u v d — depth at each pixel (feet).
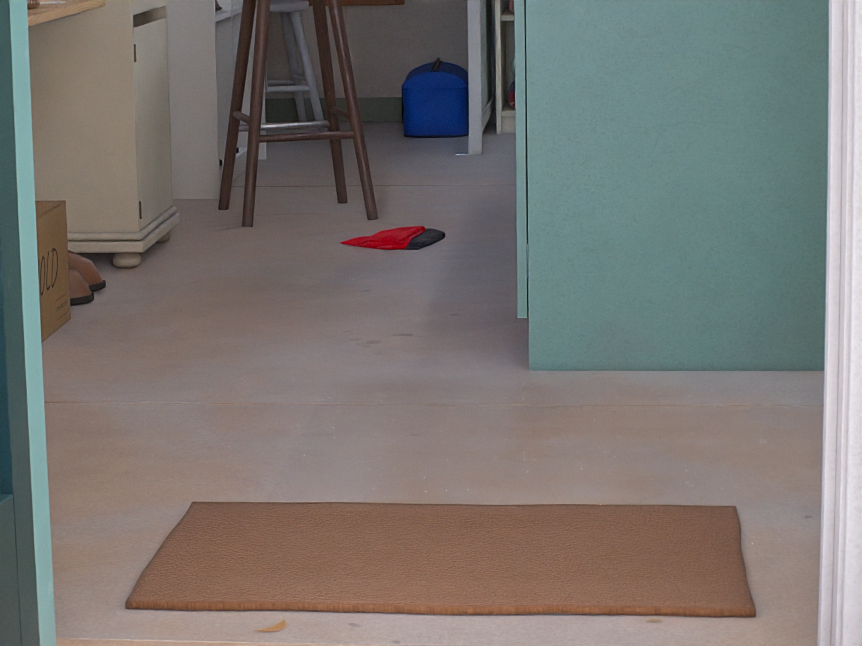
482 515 9.947
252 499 10.418
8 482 7.612
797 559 9.281
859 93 7.378
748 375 12.737
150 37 17.109
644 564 9.216
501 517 9.913
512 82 25.825
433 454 11.161
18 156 7.611
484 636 8.447
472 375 12.915
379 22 26.327
